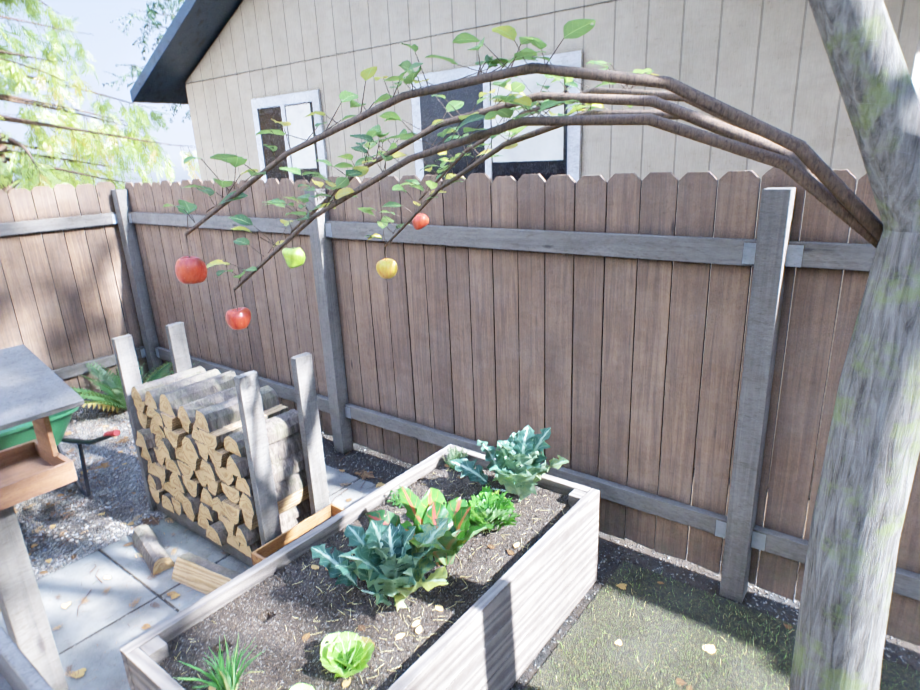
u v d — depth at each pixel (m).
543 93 1.420
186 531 3.178
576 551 2.449
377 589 1.879
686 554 2.725
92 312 4.970
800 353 2.209
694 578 2.675
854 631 1.378
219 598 2.031
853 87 1.057
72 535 3.183
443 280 3.144
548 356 2.875
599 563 2.798
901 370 1.173
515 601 2.086
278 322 4.138
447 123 1.542
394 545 1.978
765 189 2.055
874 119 1.061
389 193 3.210
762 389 2.234
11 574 1.423
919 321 1.139
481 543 2.317
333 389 3.812
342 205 3.454
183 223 4.460
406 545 1.956
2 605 1.443
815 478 2.293
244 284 4.263
